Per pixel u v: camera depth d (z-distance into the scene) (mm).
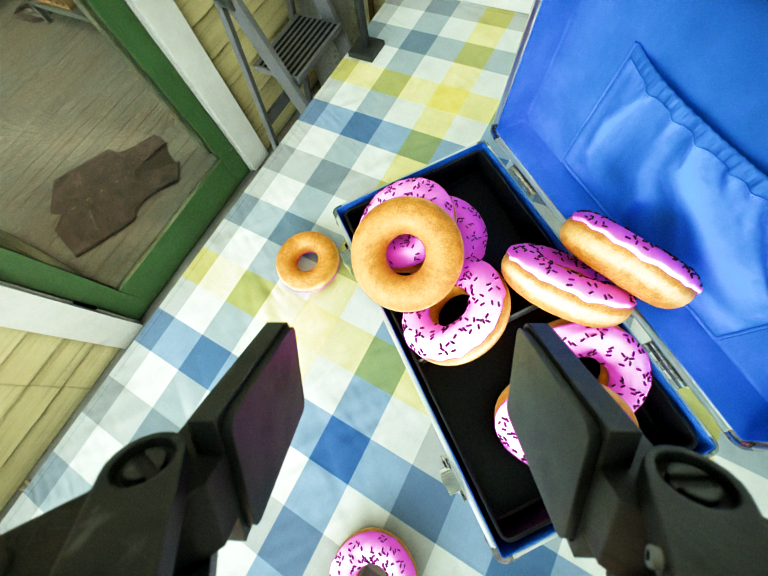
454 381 336
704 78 216
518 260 260
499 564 390
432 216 275
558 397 66
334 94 688
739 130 211
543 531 259
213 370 514
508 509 293
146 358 535
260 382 71
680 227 260
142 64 1022
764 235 211
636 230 301
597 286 232
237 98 1378
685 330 283
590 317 234
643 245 221
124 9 928
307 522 428
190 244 1464
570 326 271
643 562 50
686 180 237
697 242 247
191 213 1403
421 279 281
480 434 316
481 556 394
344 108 671
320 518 428
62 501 474
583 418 57
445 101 645
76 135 1855
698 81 220
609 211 323
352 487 436
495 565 390
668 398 275
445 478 275
